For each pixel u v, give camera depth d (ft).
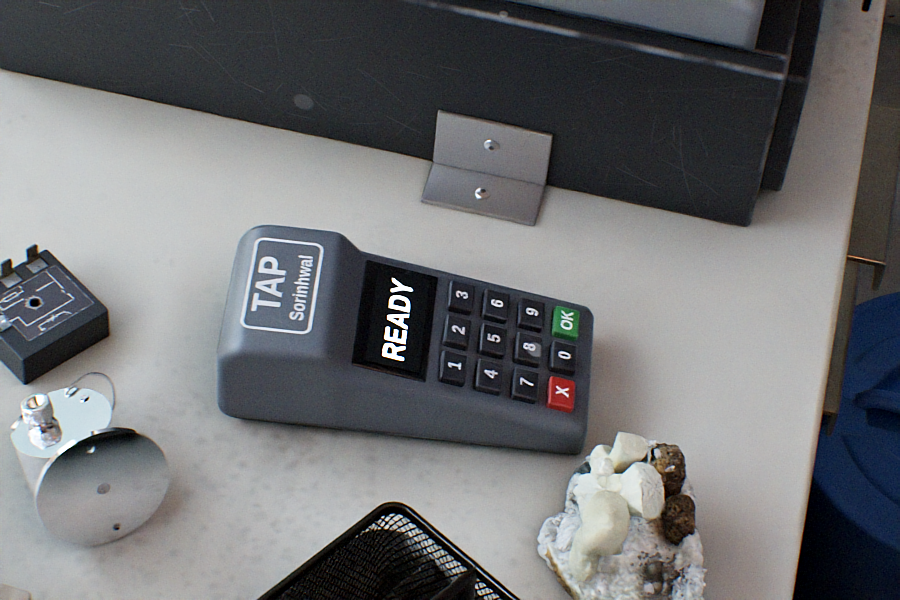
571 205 4.088
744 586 3.600
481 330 3.731
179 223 3.993
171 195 4.033
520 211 4.057
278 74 4.053
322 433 3.728
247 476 3.663
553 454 3.736
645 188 4.063
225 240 3.976
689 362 3.880
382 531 3.459
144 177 4.055
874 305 6.281
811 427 3.810
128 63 4.112
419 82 3.995
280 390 3.647
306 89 4.065
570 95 3.942
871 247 4.484
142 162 4.078
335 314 3.652
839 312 4.978
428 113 4.044
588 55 3.868
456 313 3.753
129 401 3.740
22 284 3.796
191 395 3.757
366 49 3.966
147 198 4.024
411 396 3.638
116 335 3.825
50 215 3.983
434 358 3.683
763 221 4.098
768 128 3.900
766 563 3.630
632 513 3.497
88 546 3.556
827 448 5.975
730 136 3.931
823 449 5.972
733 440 3.781
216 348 3.823
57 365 3.772
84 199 4.012
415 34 3.917
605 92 3.920
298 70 4.036
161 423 3.717
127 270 3.917
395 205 4.057
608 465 3.547
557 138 4.021
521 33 3.864
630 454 3.564
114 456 3.481
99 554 3.548
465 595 3.133
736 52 3.840
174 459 3.673
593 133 3.994
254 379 3.632
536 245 4.022
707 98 3.880
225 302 3.888
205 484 3.647
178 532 3.585
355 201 4.056
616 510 3.454
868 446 5.968
